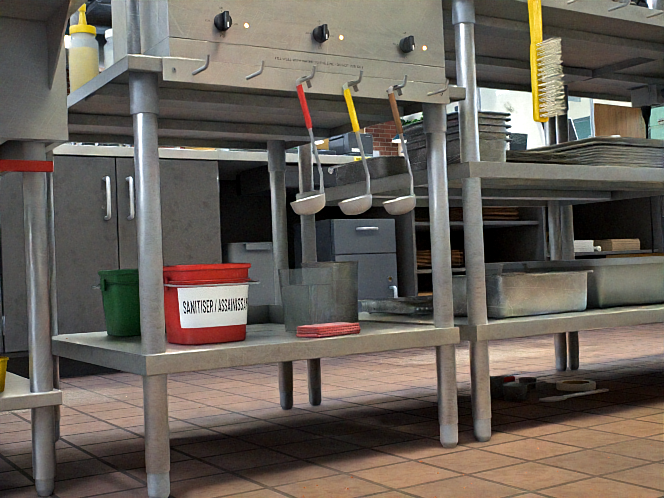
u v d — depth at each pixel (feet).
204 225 12.148
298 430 6.854
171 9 5.018
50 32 5.020
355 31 5.694
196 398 8.863
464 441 6.163
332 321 6.835
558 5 6.497
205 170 12.191
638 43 8.025
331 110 6.213
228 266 5.426
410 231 14.194
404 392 8.675
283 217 7.938
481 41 7.855
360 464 5.578
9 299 10.730
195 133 6.918
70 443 6.708
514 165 6.342
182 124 6.732
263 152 12.685
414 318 7.162
